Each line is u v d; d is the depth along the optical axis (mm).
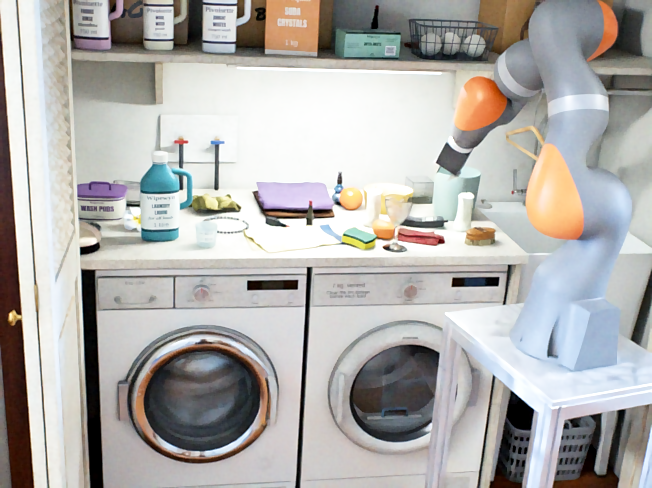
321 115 2968
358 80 2945
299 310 2549
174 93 2863
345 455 2755
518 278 2593
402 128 3030
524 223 3097
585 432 2963
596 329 1975
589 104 1961
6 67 1608
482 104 2312
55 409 1871
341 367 2605
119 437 2603
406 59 2525
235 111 2916
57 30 1886
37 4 1610
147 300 2458
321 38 2632
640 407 2645
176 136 2903
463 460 2835
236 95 2898
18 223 1715
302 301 2536
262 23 2589
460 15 2922
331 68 2490
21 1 1573
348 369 2593
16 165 1675
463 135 2410
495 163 3132
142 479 2668
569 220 1934
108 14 2361
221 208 2712
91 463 2992
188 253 2403
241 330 2542
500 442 2945
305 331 2643
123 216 2548
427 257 2481
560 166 1944
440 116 3037
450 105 3028
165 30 2424
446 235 2657
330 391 2651
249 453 2696
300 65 2446
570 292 1999
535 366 2011
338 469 2769
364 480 2803
